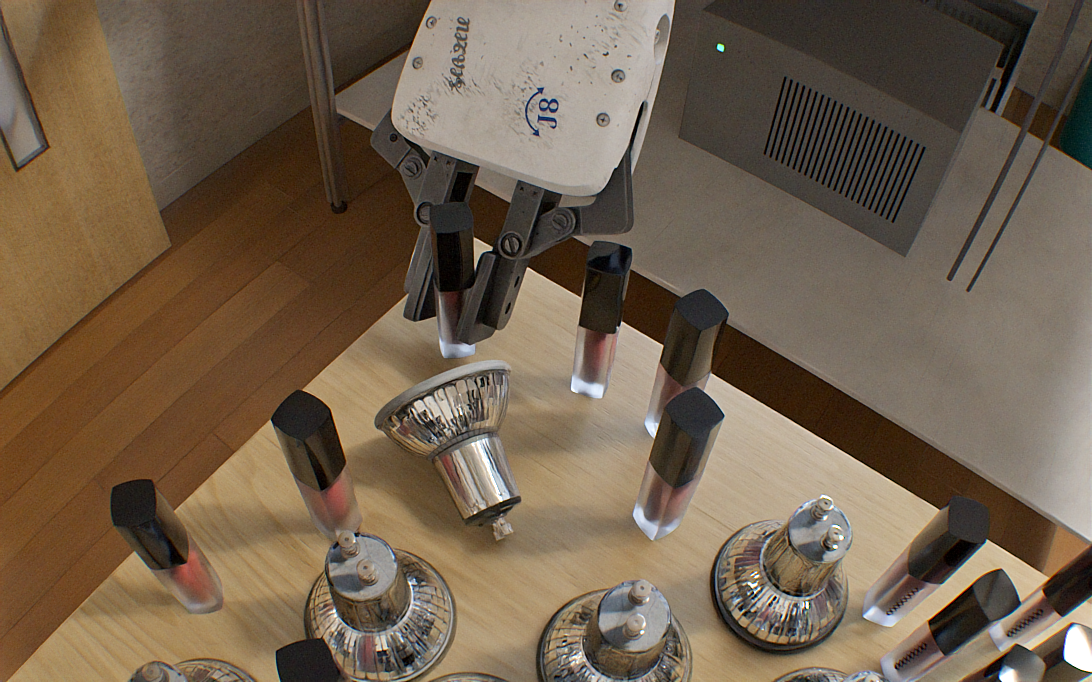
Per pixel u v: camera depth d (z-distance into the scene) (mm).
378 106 1331
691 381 320
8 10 891
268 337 1314
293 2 1496
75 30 1009
